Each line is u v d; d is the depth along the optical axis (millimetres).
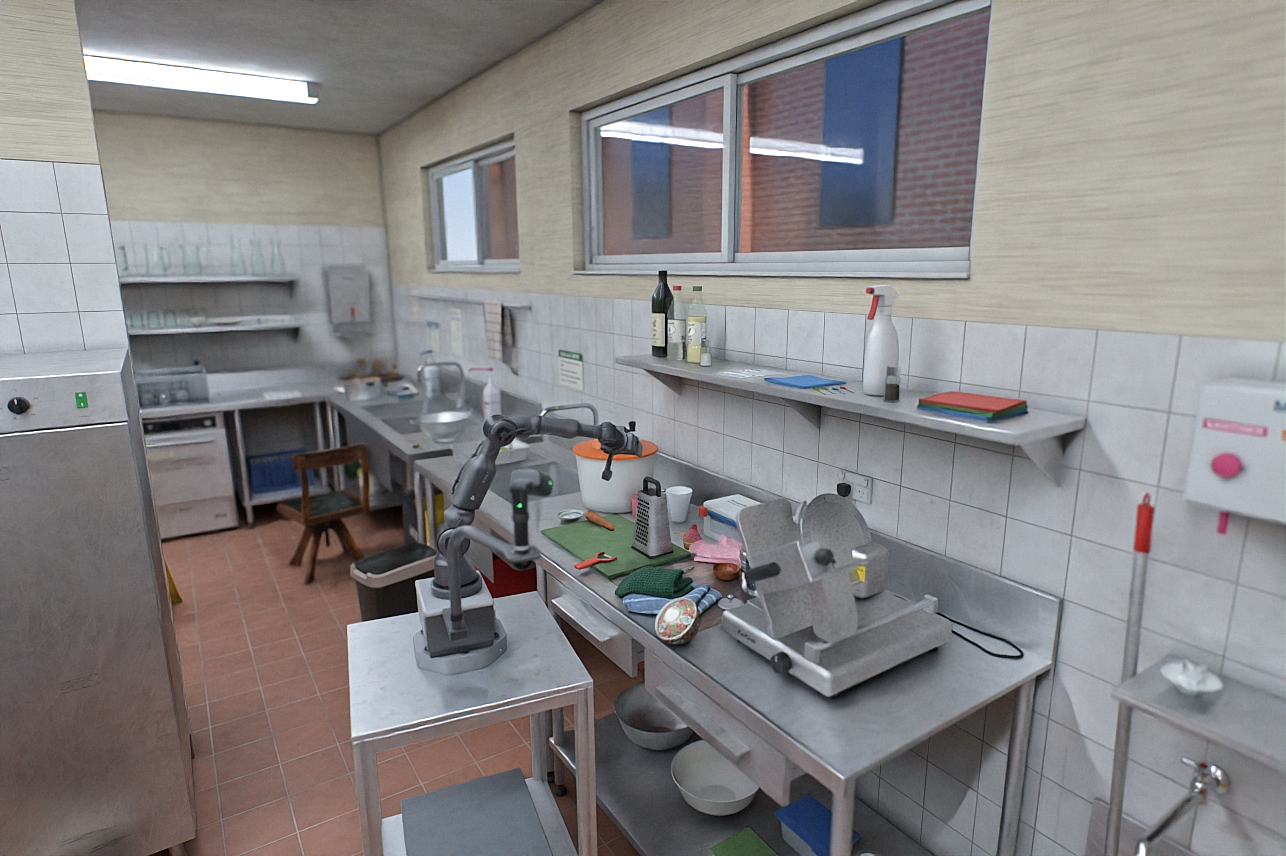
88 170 2257
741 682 1578
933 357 1829
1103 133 1446
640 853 2036
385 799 2498
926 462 1885
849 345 2049
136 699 1995
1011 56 1577
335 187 5616
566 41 3139
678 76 2631
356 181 5691
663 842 2047
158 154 4976
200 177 5130
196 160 5100
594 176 3221
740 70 2401
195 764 2680
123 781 2013
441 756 2716
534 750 2342
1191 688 1299
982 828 1882
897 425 1947
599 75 2955
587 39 2997
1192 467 1292
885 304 1766
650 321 2868
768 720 1446
